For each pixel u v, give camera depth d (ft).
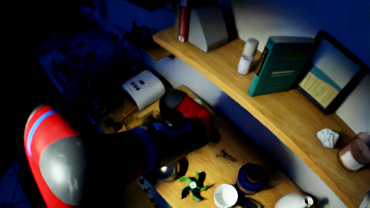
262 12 1.586
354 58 1.386
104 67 3.730
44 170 0.783
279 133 1.842
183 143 1.472
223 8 1.772
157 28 2.632
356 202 1.821
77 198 0.853
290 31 1.604
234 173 3.203
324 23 1.334
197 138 1.632
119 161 0.987
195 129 1.598
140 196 5.591
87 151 0.838
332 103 1.820
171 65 3.244
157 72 3.706
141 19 2.627
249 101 1.818
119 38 3.223
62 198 0.827
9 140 4.829
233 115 3.261
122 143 1.029
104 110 3.231
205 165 3.142
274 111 1.846
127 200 5.494
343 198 1.847
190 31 1.715
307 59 1.522
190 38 1.799
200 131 1.657
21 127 5.039
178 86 3.634
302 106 1.929
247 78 1.878
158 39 1.830
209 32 1.690
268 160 3.359
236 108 3.081
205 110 1.946
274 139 3.040
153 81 3.327
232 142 3.304
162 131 1.296
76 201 0.865
